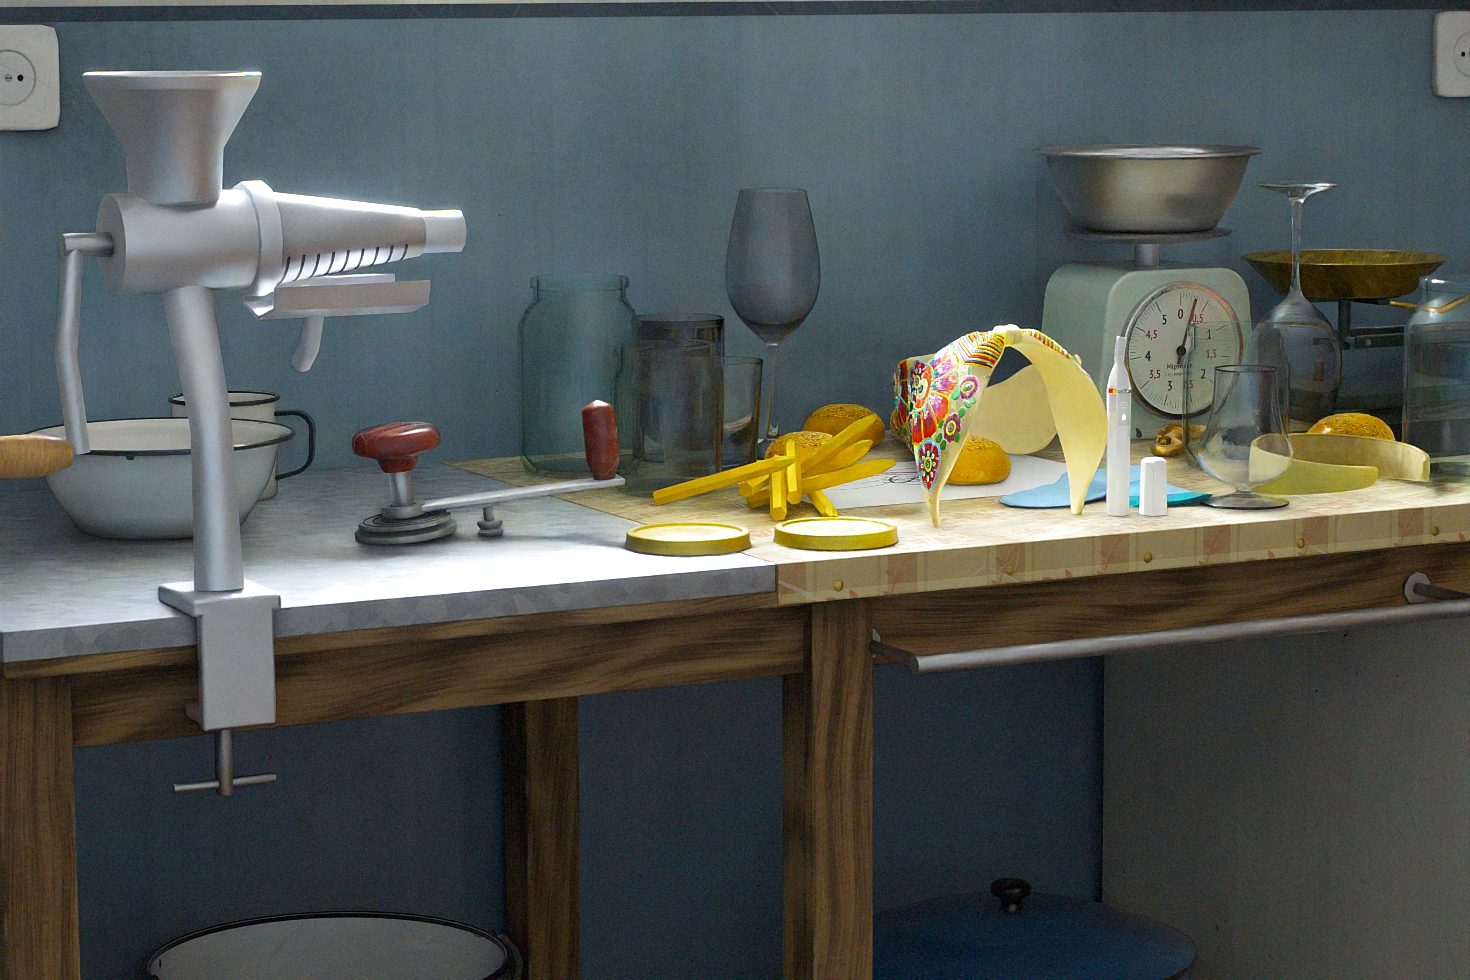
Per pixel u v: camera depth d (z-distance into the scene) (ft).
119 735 7.631
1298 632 8.653
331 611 7.623
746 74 10.273
